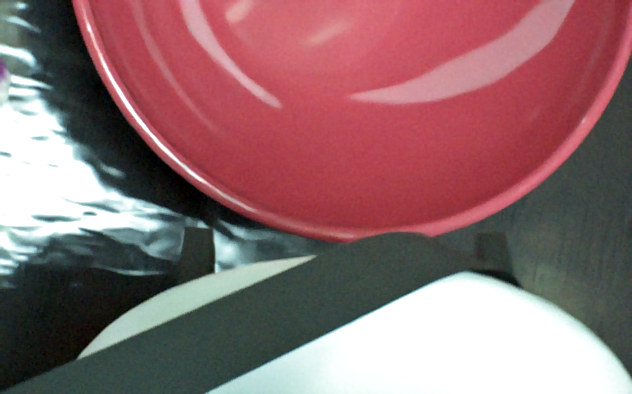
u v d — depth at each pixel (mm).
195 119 313
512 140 316
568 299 364
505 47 332
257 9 336
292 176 315
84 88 336
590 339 184
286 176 315
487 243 212
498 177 308
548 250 363
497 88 328
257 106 329
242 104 327
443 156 322
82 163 336
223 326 163
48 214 334
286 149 323
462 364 166
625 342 367
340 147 328
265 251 346
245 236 345
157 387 151
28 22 334
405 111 334
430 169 320
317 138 329
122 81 286
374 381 161
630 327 368
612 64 306
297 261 183
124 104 282
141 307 185
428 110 333
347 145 328
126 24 307
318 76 339
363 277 177
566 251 364
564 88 316
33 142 334
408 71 340
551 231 363
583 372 175
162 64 315
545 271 362
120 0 307
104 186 337
